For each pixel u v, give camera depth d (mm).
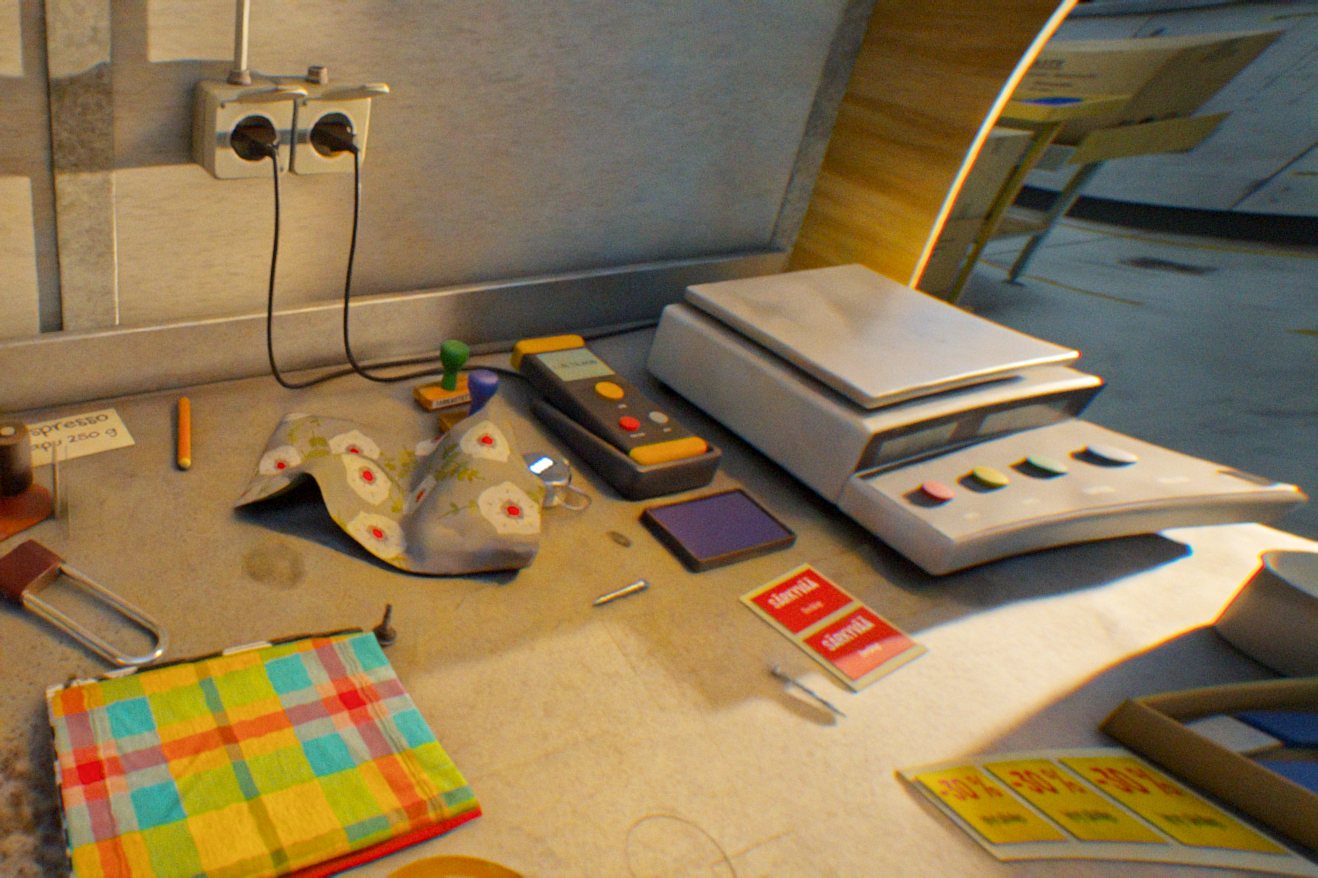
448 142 866
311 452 759
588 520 712
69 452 744
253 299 866
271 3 737
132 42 710
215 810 453
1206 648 644
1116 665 615
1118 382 2861
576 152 931
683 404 883
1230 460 2495
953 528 649
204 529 671
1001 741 546
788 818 483
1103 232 4252
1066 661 611
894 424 702
